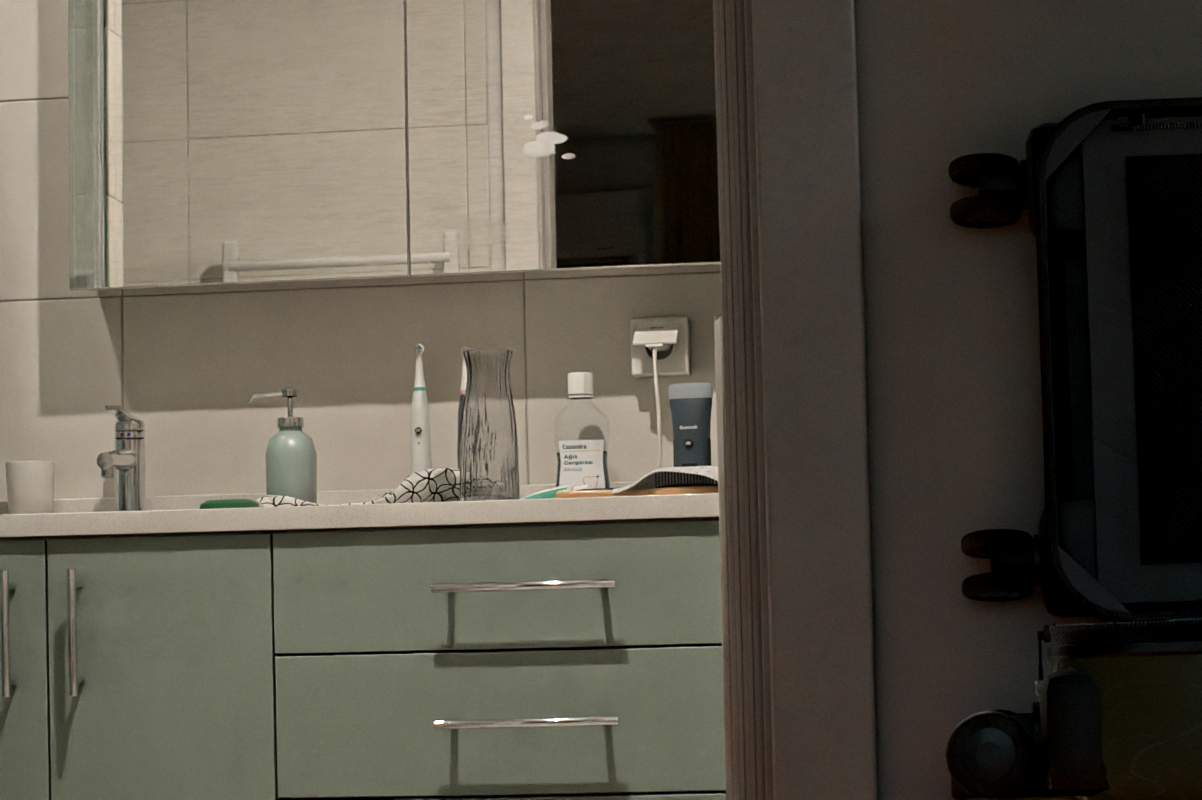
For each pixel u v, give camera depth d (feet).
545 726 14.422
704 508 14.510
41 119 16.712
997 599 7.472
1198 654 6.001
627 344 16.220
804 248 7.613
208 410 16.466
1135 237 7.229
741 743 8.028
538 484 16.176
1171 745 5.993
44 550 14.925
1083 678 6.053
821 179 7.622
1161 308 7.207
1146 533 7.164
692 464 15.409
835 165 7.621
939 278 7.613
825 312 7.594
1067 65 7.616
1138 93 7.589
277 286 16.475
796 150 7.635
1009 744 6.106
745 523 8.074
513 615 14.619
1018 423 7.560
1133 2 7.609
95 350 16.569
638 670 14.525
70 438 16.548
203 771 14.740
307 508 14.741
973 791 6.108
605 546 14.592
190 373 16.495
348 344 16.402
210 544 14.825
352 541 14.741
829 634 7.529
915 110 7.654
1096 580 7.229
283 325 16.454
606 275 16.265
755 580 8.062
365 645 14.693
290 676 14.725
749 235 8.130
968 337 7.592
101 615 14.863
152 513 14.832
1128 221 7.236
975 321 7.593
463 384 15.952
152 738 14.783
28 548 14.934
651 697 14.508
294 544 14.775
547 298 16.291
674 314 16.203
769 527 7.569
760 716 8.028
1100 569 7.175
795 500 7.566
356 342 16.398
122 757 14.794
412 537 14.708
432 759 14.610
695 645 15.989
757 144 7.650
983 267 7.602
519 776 14.553
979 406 7.576
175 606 14.821
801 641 7.536
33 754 14.849
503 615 14.624
